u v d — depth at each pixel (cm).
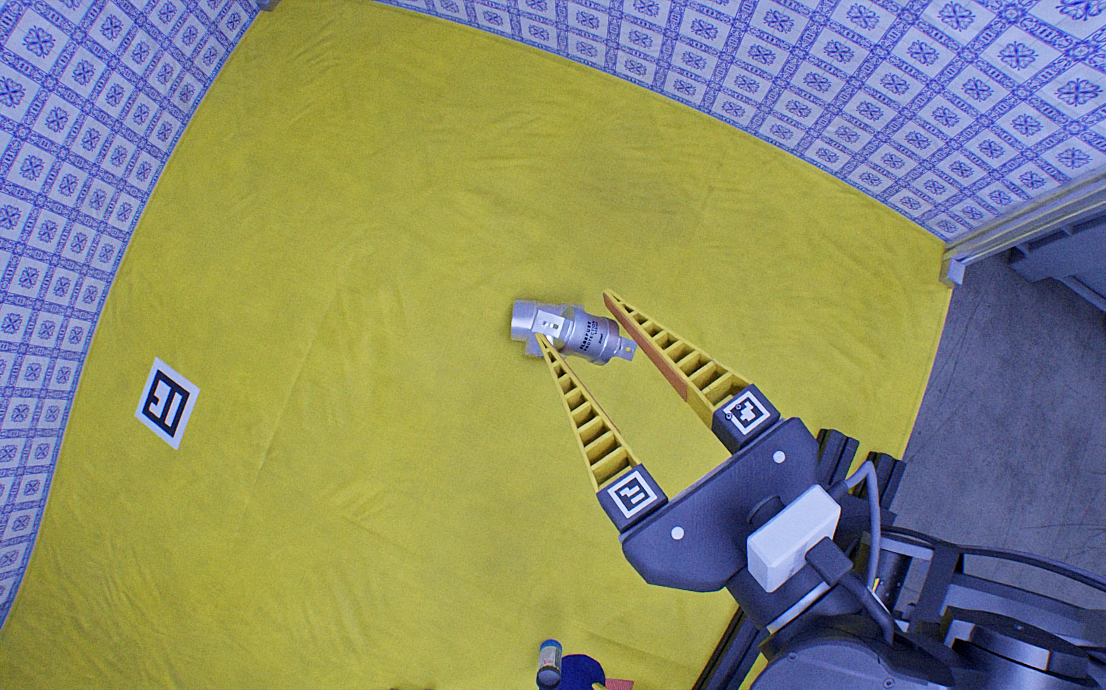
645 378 68.2
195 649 65.3
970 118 44.9
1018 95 38.0
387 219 71.3
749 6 48.6
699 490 27.2
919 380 67.1
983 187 53.2
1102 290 134.8
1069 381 149.1
